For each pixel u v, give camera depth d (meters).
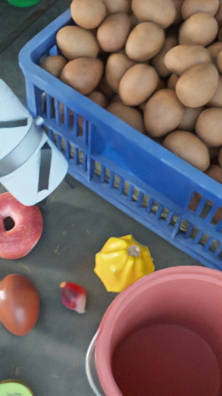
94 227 0.686
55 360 0.576
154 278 0.471
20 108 0.509
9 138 0.493
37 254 0.646
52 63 0.593
